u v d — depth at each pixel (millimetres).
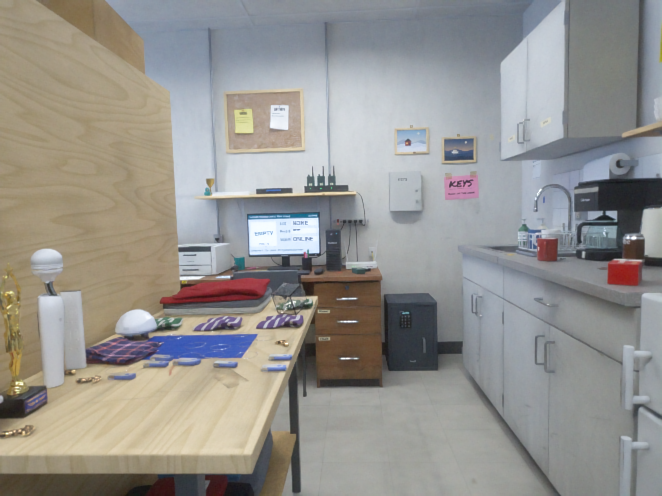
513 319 2012
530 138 2378
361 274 2884
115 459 620
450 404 2600
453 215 3450
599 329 1307
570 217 2474
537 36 2261
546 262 1825
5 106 921
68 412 761
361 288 2825
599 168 2125
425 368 3168
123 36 1513
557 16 2040
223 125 3478
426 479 1873
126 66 1427
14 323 753
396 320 3153
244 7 3082
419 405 2598
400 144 3417
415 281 3503
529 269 1741
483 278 2461
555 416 1610
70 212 1126
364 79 3401
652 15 1904
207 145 3497
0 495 885
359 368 2866
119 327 1185
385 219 3477
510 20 3318
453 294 3497
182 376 921
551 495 1746
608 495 1280
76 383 897
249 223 3266
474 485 1823
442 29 3345
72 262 1129
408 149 3417
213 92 3462
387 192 3459
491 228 3444
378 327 2839
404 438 2221
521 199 3416
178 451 623
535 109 2306
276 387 847
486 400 2642
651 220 1630
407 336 3158
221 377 909
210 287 1701
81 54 1188
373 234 3490
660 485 1037
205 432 676
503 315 2140
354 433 2285
